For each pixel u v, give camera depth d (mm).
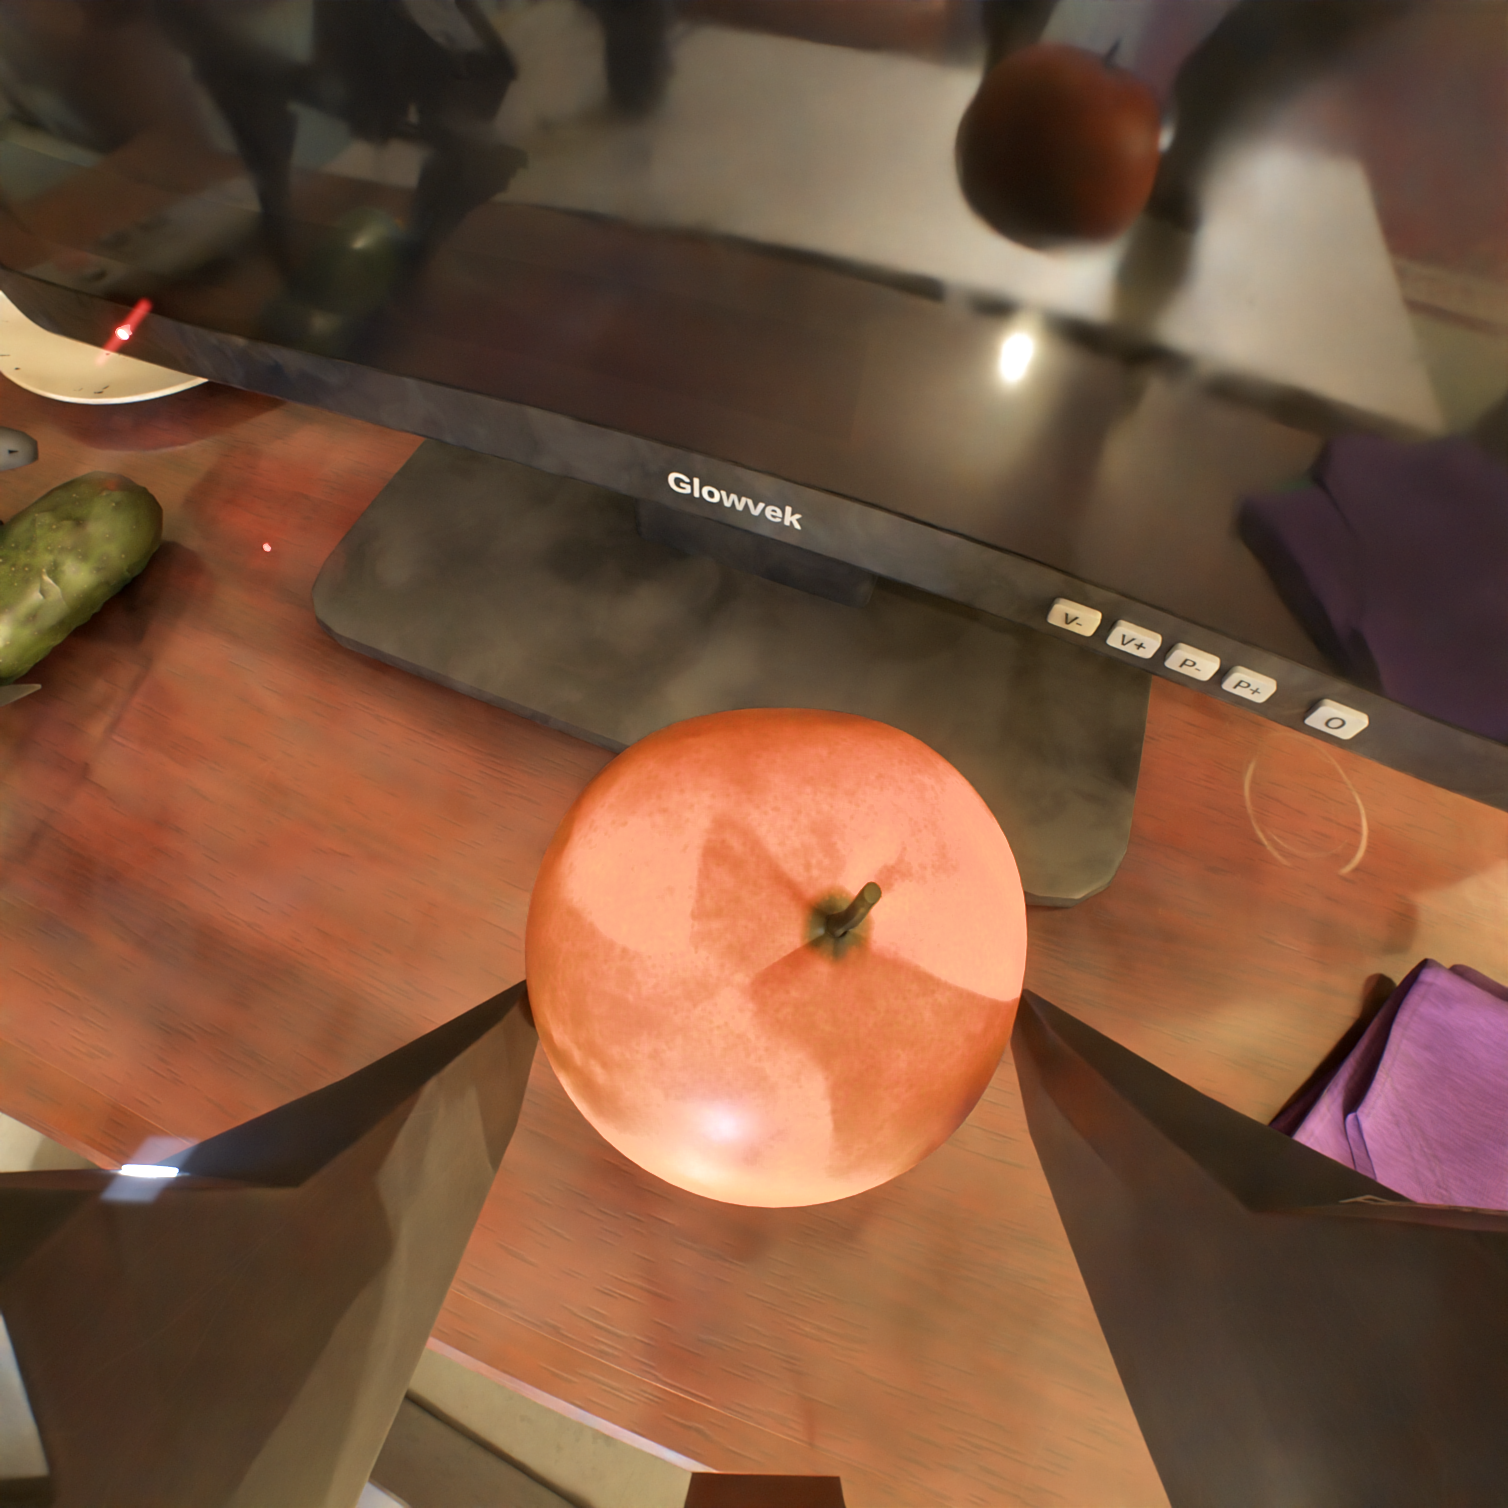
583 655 296
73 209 247
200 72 186
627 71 154
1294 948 272
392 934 259
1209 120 126
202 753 285
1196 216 139
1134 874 284
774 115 153
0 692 266
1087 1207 90
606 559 318
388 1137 77
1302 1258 56
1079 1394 204
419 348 250
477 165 185
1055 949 269
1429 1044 244
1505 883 289
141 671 300
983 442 208
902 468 226
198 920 255
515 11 150
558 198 186
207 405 378
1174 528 206
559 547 319
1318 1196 63
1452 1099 233
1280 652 226
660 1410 198
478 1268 213
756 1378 203
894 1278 218
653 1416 197
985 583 252
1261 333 153
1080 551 227
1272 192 131
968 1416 200
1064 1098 97
